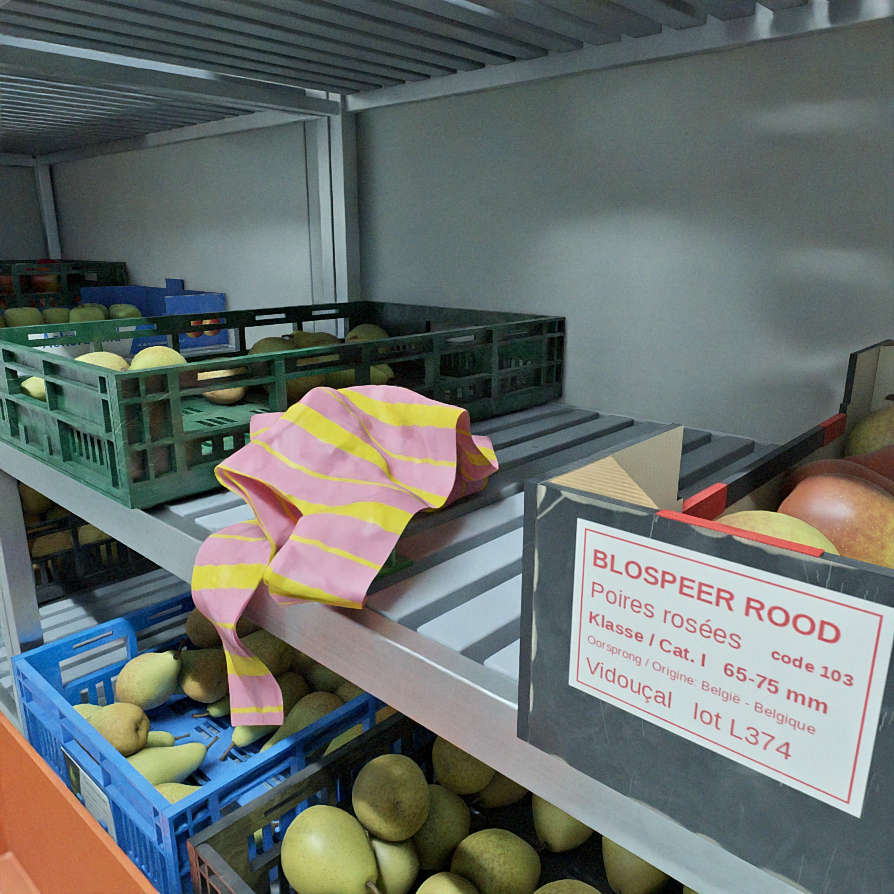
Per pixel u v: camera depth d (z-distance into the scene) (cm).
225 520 58.0
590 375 98.0
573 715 30.3
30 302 169.2
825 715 23.2
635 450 35.0
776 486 52.4
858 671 22.3
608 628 28.2
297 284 137.3
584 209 93.7
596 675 29.1
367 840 70.2
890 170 70.6
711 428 88.0
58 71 85.9
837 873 24.0
